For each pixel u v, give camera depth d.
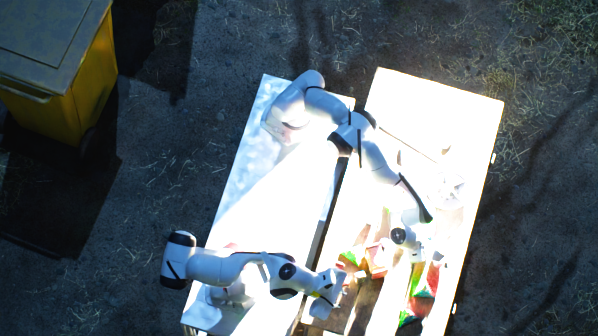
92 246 6.061
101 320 5.940
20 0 5.506
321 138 5.386
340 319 5.137
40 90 5.391
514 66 6.430
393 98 5.464
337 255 5.228
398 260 5.226
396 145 5.397
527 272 6.064
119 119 6.279
